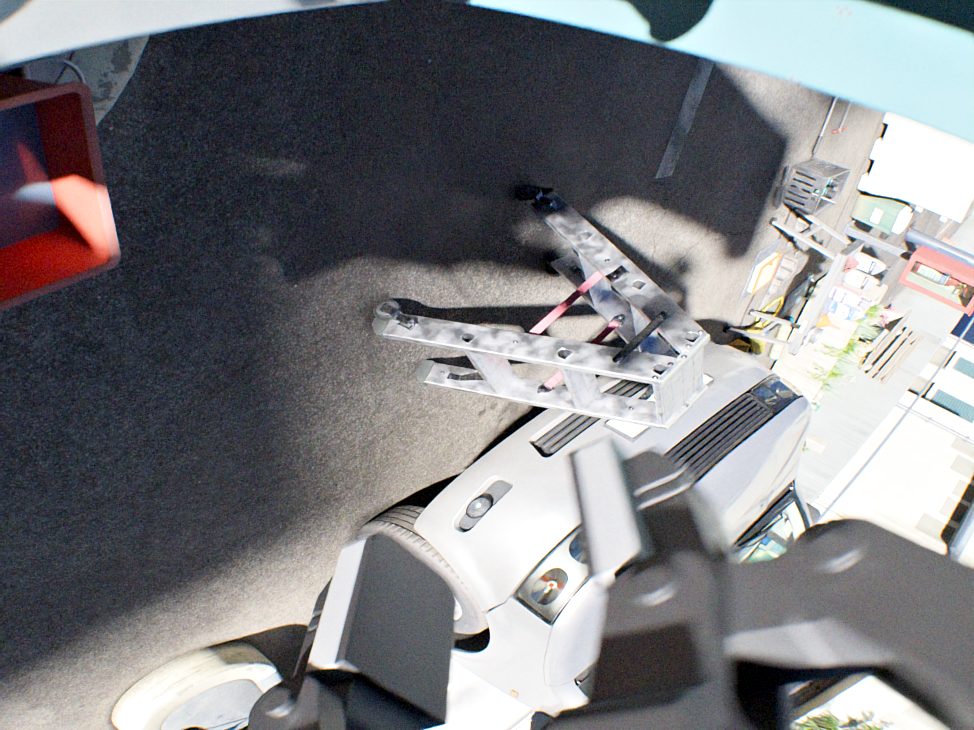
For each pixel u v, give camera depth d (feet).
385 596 0.377
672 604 0.241
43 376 5.007
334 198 5.991
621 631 0.242
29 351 4.793
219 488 7.328
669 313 6.660
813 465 28.275
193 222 5.161
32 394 5.021
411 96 5.803
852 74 0.913
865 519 0.226
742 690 0.256
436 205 6.942
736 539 10.683
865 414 30.659
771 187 12.969
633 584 0.255
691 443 8.977
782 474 11.033
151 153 4.539
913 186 16.912
